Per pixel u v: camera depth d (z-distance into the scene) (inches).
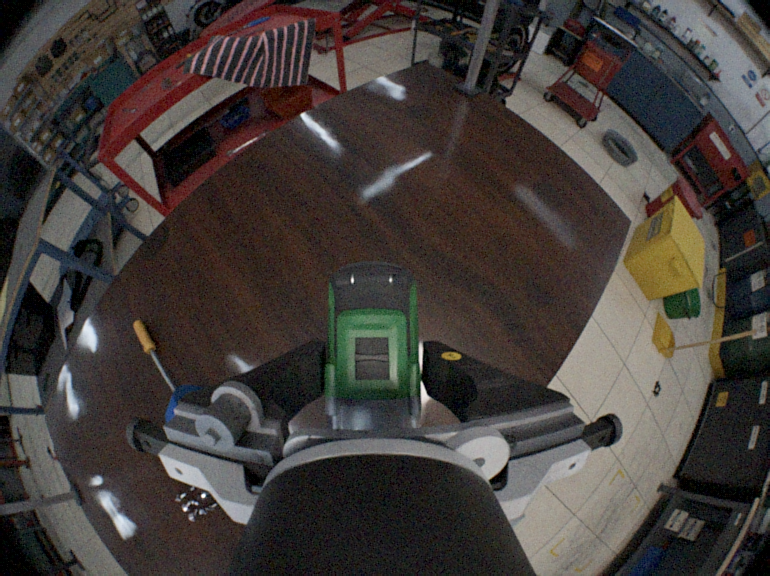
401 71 21.51
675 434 34.26
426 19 79.44
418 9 38.82
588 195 17.64
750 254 31.82
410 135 18.21
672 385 38.66
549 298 14.75
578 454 2.08
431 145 17.96
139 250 14.74
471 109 19.81
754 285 27.89
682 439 33.40
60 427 8.58
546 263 15.46
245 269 14.60
